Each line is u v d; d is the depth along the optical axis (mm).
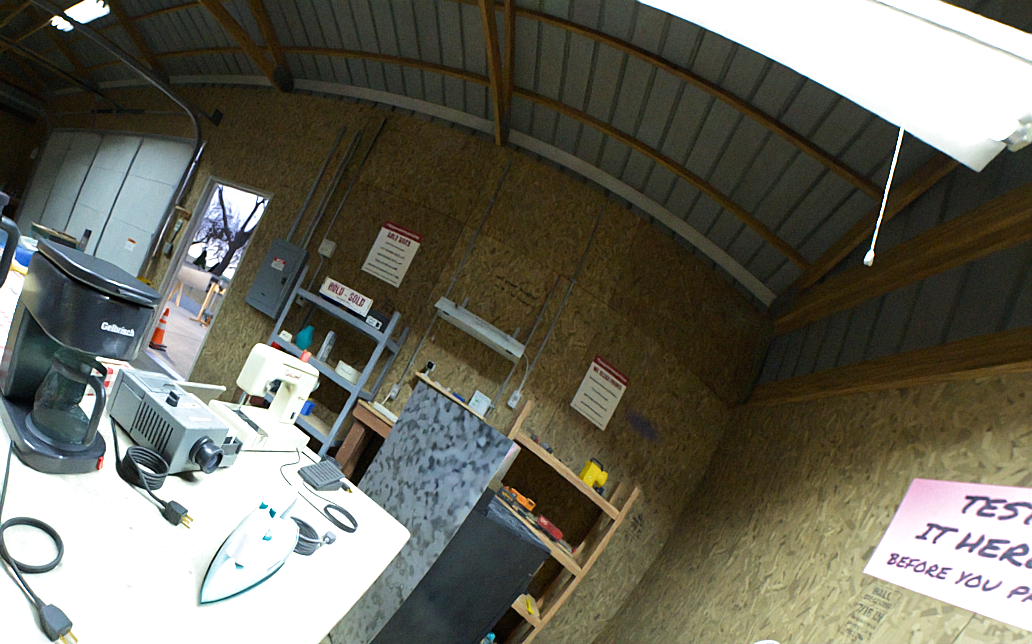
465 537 1373
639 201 1714
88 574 495
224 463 970
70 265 511
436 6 1738
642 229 1668
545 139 2073
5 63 5665
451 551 1394
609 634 1833
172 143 4170
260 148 3528
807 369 735
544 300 2198
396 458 1883
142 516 665
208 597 549
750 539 879
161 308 4548
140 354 4403
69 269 512
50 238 2772
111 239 4844
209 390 1670
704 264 1388
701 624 1011
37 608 409
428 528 1503
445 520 1429
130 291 550
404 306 2825
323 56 2878
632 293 1791
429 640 1605
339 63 2849
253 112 3556
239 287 3733
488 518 1349
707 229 1357
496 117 1966
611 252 1849
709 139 929
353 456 2964
